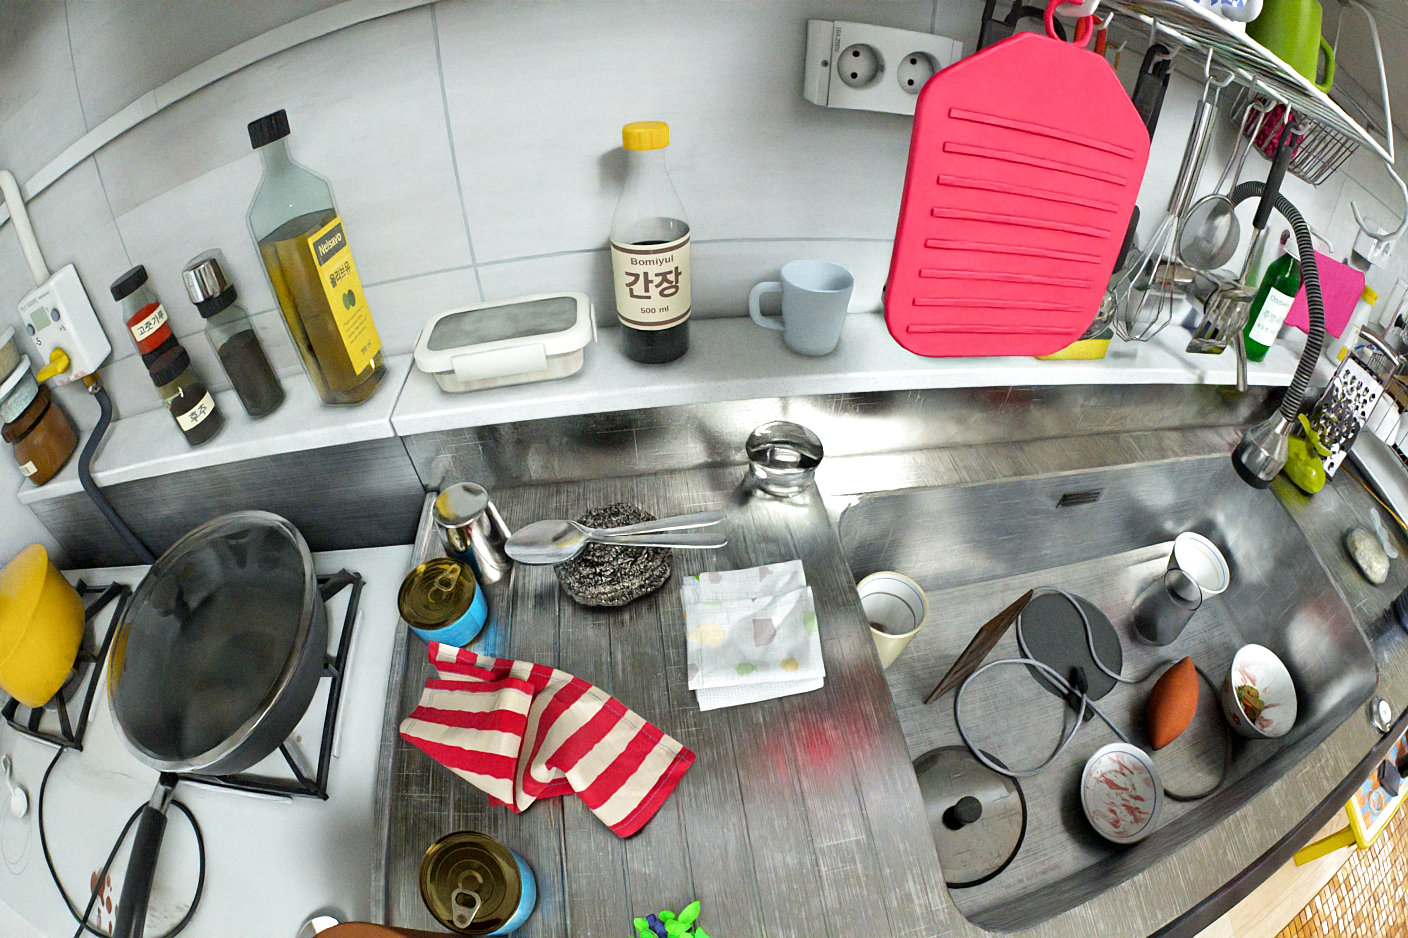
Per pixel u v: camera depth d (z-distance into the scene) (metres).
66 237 0.290
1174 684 0.520
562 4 0.322
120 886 0.224
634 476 0.553
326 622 0.401
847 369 0.499
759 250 0.509
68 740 0.297
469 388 0.463
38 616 0.286
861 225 0.502
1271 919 0.705
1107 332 0.515
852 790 0.355
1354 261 0.546
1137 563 0.715
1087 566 0.708
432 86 0.347
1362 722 0.321
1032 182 0.197
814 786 0.358
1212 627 0.631
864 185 0.472
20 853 0.180
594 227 0.469
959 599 0.680
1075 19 0.346
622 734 0.379
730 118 0.414
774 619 0.438
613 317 0.539
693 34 0.357
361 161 0.375
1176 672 0.534
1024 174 0.194
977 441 0.592
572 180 0.434
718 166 0.445
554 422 0.493
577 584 0.435
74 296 0.320
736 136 0.427
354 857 0.312
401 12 0.294
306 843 0.311
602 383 0.479
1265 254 0.544
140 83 0.234
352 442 0.457
